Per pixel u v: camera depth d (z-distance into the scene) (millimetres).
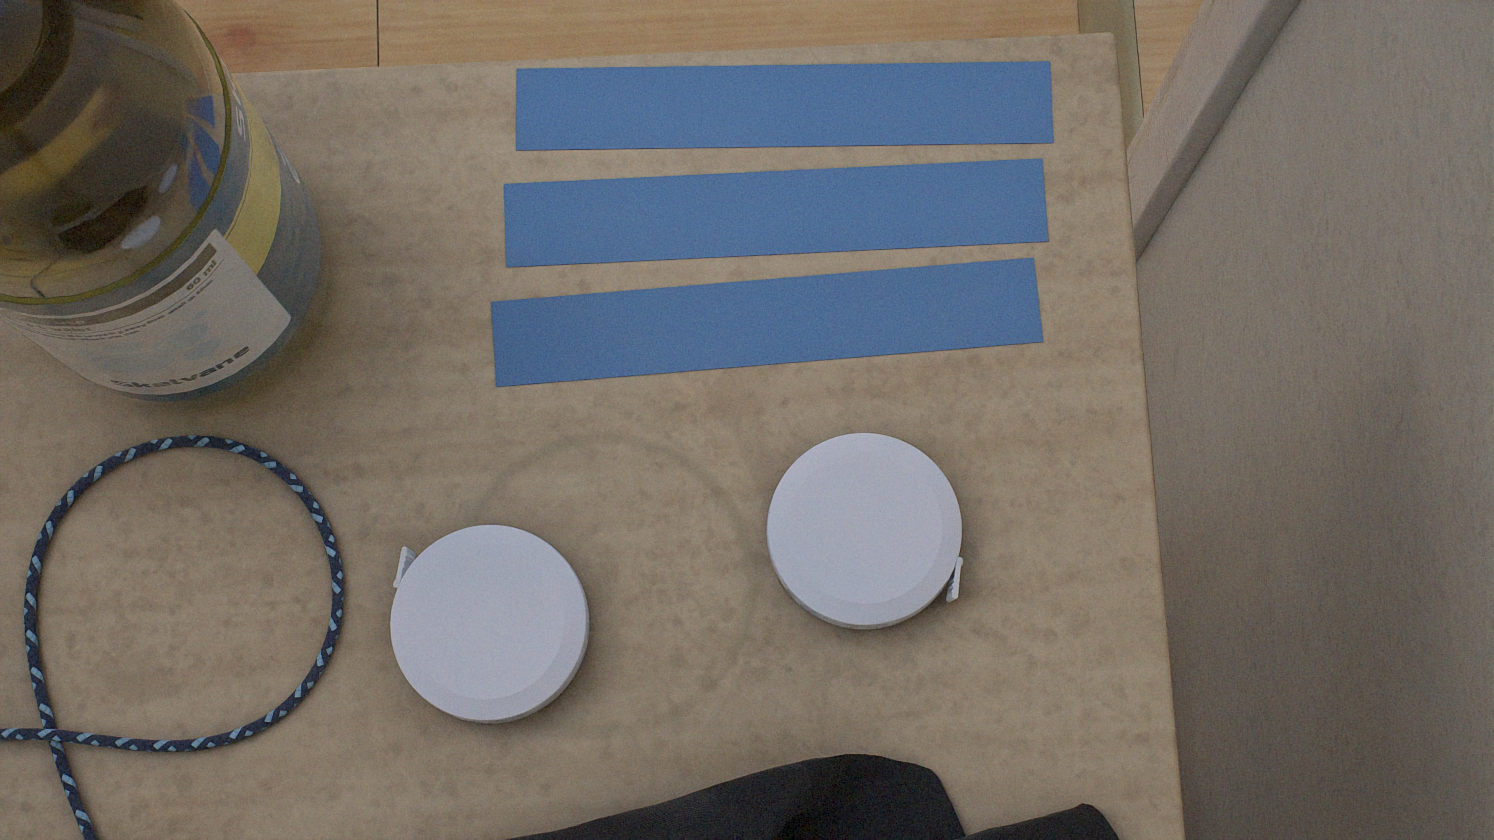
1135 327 606
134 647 589
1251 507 1007
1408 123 749
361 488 598
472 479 598
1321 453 881
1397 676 792
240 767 583
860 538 582
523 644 576
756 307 607
